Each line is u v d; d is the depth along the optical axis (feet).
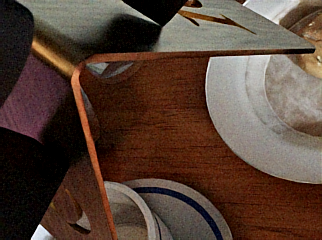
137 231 1.315
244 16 0.565
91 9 0.405
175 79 1.626
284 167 1.276
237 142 1.360
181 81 1.613
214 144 1.461
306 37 1.433
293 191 1.305
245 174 1.380
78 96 0.342
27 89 0.391
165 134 1.541
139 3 0.386
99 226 0.465
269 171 1.285
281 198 1.309
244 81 1.461
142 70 1.697
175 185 1.377
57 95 0.358
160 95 1.619
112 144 1.599
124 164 1.546
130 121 1.615
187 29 0.449
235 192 1.366
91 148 0.379
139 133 1.580
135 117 1.615
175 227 1.345
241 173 1.386
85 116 0.357
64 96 0.351
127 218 1.329
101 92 1.721
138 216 1.308
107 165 1.569
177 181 1.450
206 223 1.298
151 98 1.627
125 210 1.311
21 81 0.390
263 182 1.349
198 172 1.438
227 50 0.440
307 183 1.301
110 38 0.366
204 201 1.322
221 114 1.421
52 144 0.423
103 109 1.682
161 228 1.176
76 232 0.530
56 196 0.503
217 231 1.272
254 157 1.320
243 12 0.580
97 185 0.407
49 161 0.401
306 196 1.286
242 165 1.396
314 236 1.230
